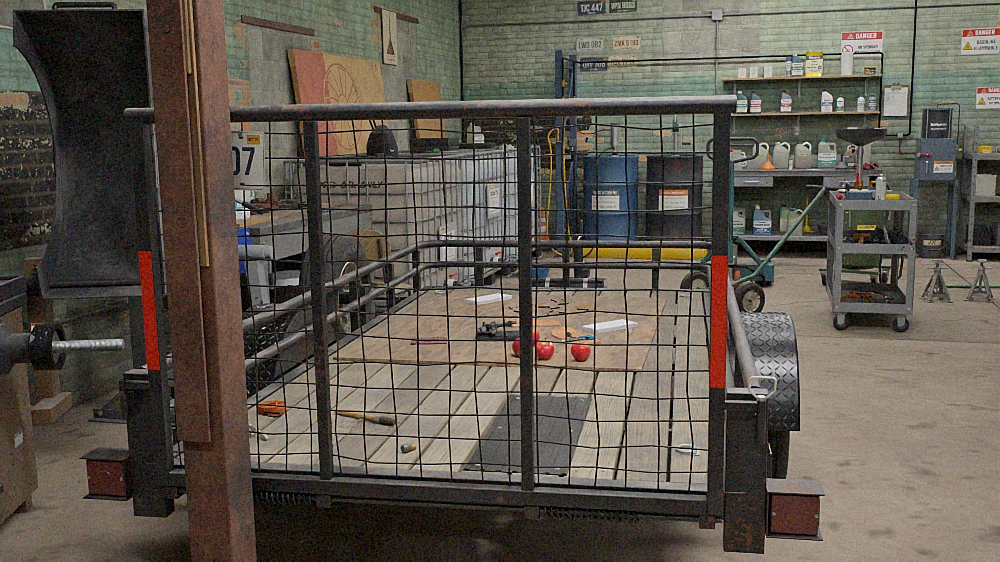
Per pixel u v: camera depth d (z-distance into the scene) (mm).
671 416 3664
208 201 2324
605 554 3165
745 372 2599
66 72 3837
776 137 10267
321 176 6718
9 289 3429
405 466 2671
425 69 9885
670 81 10456
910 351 5846
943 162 9469
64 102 3916
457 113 2371
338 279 4280
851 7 9881
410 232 6643
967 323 6611
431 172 6884
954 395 4906
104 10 3524
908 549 3165
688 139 10502
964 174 9824
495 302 5044
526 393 2457
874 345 6015
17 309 3519
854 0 9868
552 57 10740
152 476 2736
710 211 10563
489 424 3072
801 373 5381
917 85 9841
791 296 7731
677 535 3301
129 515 3551
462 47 10926
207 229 2335
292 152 7182
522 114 2348
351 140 7869
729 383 2918
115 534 3386
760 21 10127
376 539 3309
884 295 6888
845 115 10058
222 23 2358
